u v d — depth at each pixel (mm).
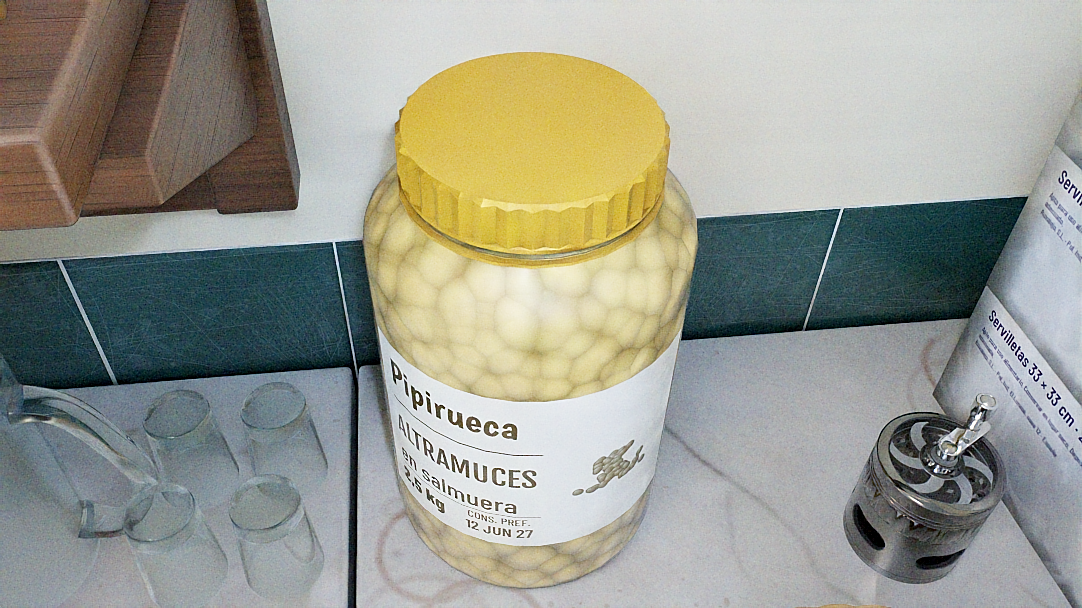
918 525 469
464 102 381
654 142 364
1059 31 499
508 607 492
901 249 598
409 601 493
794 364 613
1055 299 474
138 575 501
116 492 536
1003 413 526
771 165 540
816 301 624
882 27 485
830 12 475
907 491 463
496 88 388
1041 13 490
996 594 502
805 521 531
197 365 596
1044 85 523
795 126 523
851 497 520
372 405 583
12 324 553
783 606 495
